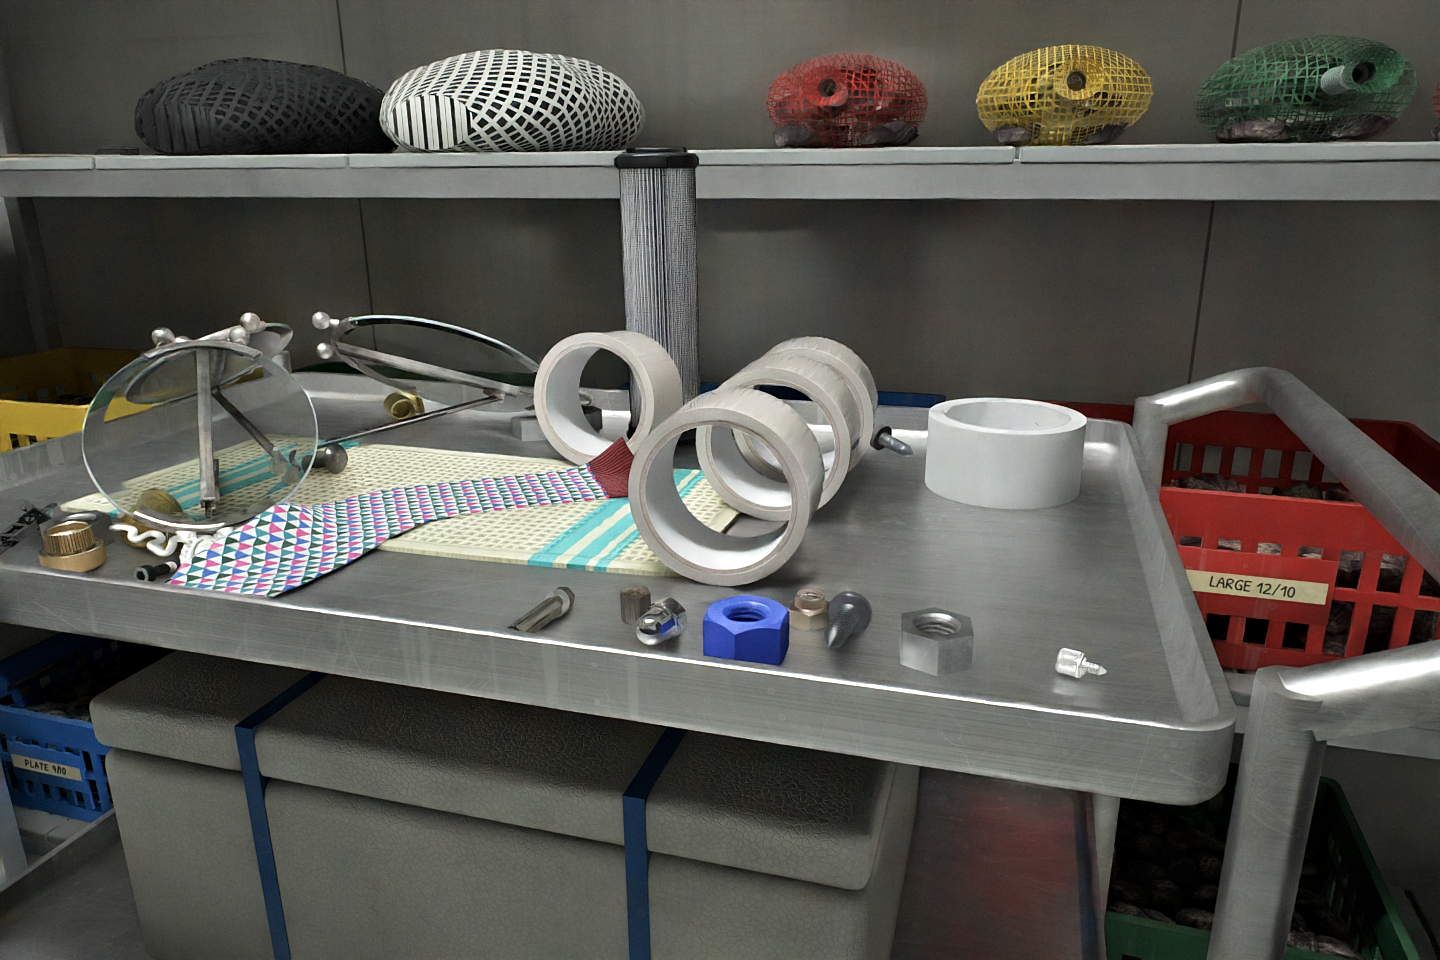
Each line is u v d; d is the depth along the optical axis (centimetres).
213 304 165.9
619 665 39.8
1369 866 108.6
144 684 61.9
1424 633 86.2
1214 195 77.2
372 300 156.9
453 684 42.5
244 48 150.6
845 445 57.8
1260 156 75.4
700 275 140.5
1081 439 62.8
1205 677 37.9
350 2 143.6
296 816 57.8
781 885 49.9
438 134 102.7
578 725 57.0
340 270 157.0
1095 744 35.0
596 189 91.2
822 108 96.6
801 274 136.4
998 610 48.0
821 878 48.6
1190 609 42.9
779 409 50.9
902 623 43.1
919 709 36.6
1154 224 122.2
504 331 151.9
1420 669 31.3
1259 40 113.7
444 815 55.2
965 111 124.6
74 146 164.7
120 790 61.6
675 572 52.1
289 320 162.5
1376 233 115.9
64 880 74.1
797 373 57.3
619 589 50.7
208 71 111.1
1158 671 42.2
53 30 159.3
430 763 53.9
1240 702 87.7
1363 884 109.2
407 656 42.8
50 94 163.0
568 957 54.9
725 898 50.6
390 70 144.9
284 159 99.3
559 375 70.9
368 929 58.9
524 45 138.2
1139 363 127.3
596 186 91.1
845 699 37.3
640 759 53.7
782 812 49.2
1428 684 31.1
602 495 63.6
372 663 43.5
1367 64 76.9
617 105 109.7
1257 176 76.0
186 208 161.9
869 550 55.6
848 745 37.9
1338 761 134.7
